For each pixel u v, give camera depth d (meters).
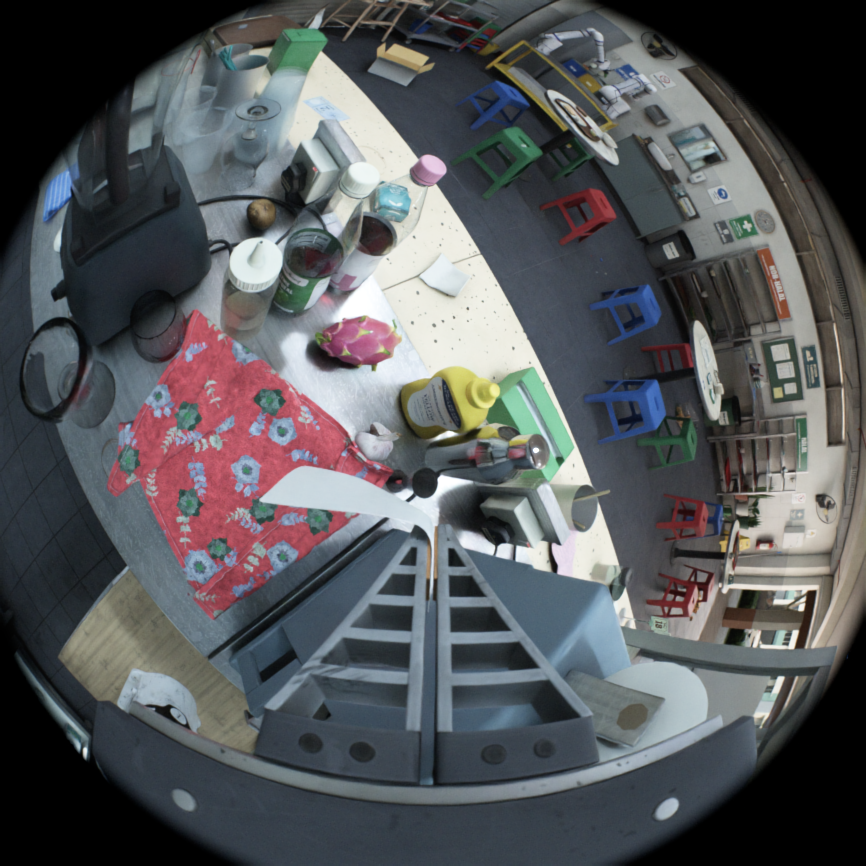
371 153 0.617
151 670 0.438
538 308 2.135
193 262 0.354
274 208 0.463
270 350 0.490
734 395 3.750
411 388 0.566
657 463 2.939
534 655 0.070
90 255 0.201
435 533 0.114
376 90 1.611
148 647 0.449
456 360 0.690
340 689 0.068
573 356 2.286
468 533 0.653
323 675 0.064
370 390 0.572
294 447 0.493
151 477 0.384
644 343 2.988
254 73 0.333
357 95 0.600
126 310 0.320
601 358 2.489
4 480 0.564
